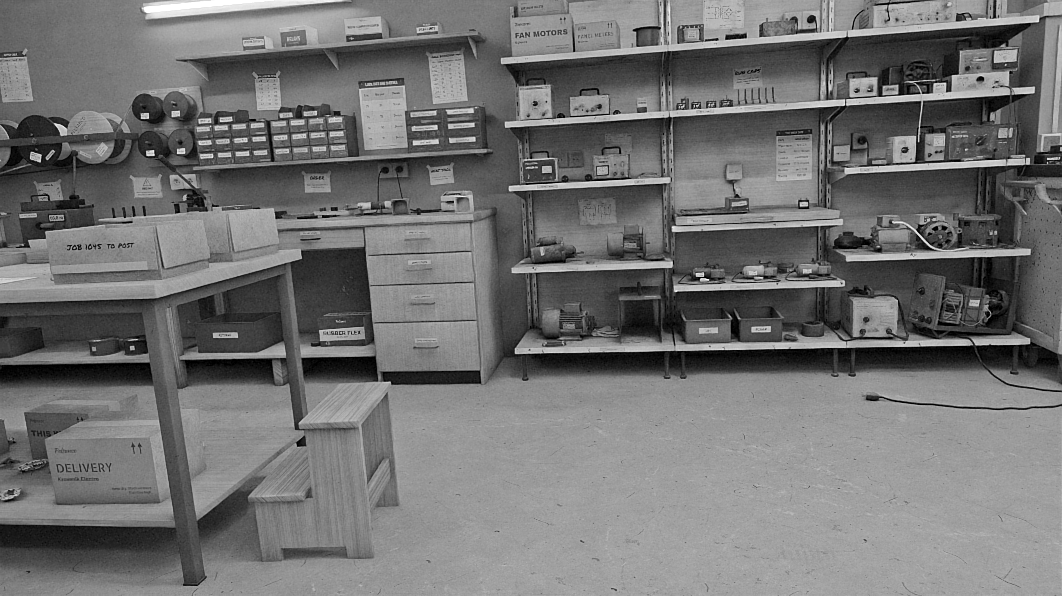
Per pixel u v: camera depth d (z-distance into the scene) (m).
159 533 2.324
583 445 2.865
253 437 2.602
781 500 2.313
